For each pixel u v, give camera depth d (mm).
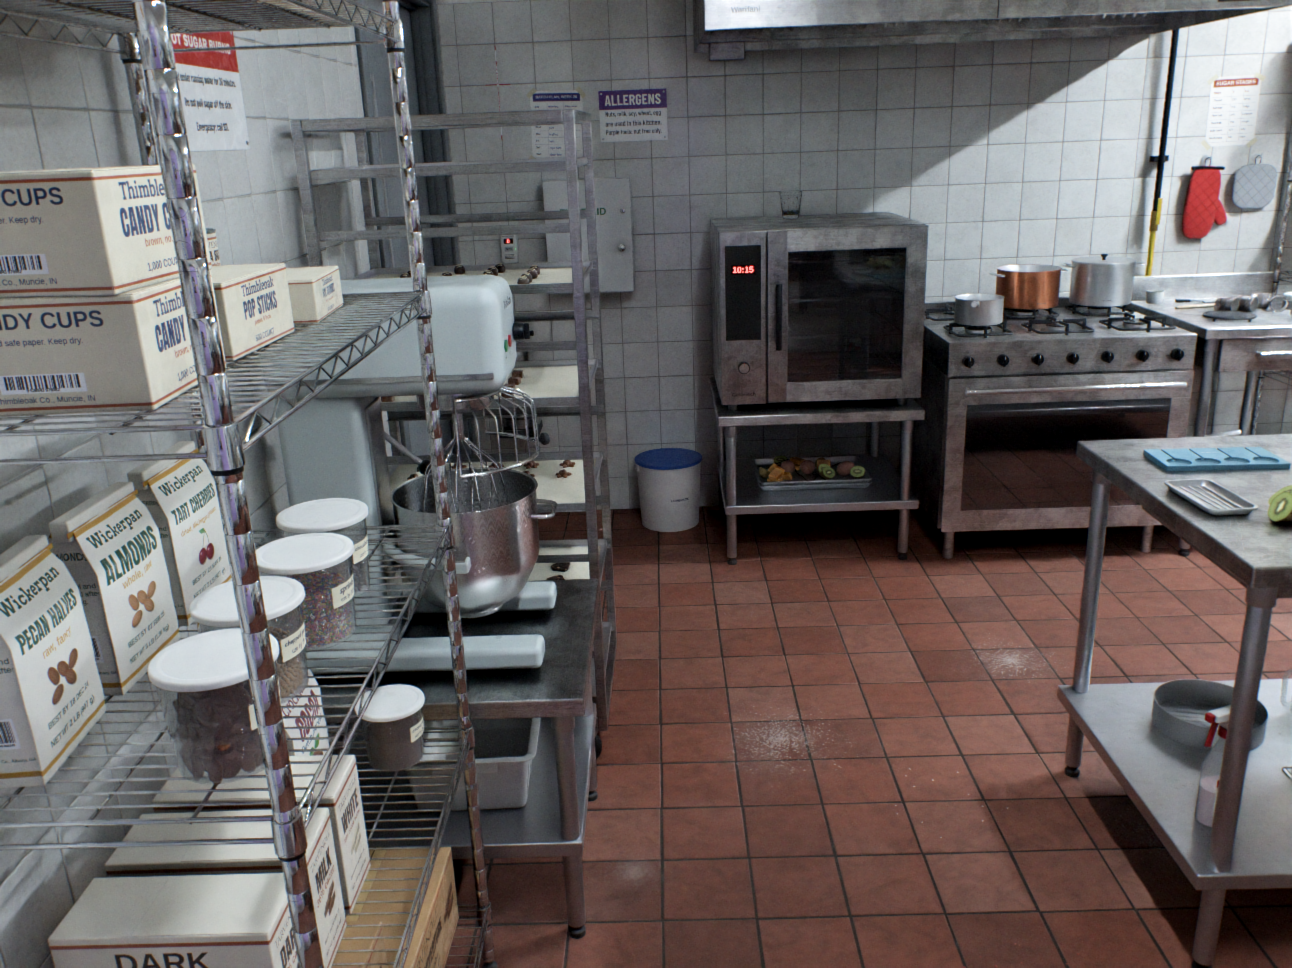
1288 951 2184
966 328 4031
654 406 4778
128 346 992
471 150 4437
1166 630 3568
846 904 2367
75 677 1226
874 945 2243
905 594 3920
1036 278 4218
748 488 4365
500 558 2151
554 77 4344
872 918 2320
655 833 2630
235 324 1240
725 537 4542
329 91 2796
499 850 2216
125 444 1677
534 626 2391
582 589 2578
